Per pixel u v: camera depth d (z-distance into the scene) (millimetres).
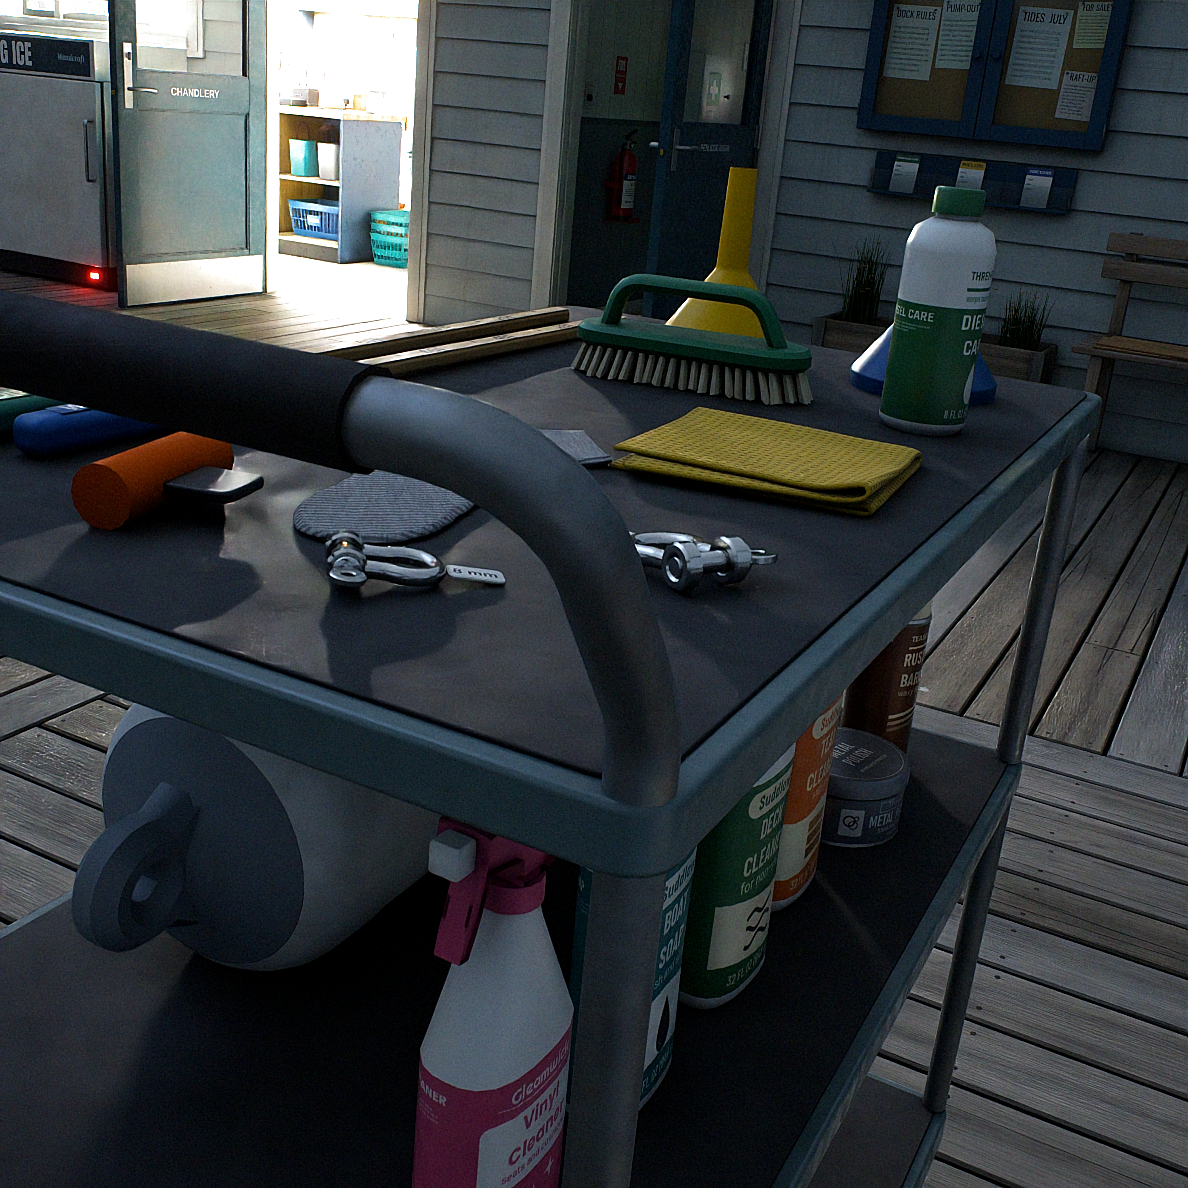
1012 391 1154
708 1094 825
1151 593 3724
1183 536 4299
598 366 1063
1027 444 962
